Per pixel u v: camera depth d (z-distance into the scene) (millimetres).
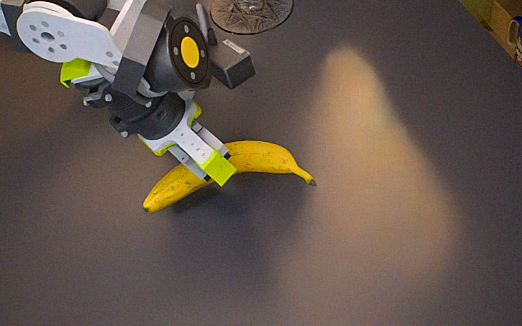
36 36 610
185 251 799
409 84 922
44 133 942
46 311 770
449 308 718
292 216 812
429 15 1002
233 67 669
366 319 721
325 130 888
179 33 619
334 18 1021
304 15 1033
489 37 960
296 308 738
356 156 856
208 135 732
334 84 937
